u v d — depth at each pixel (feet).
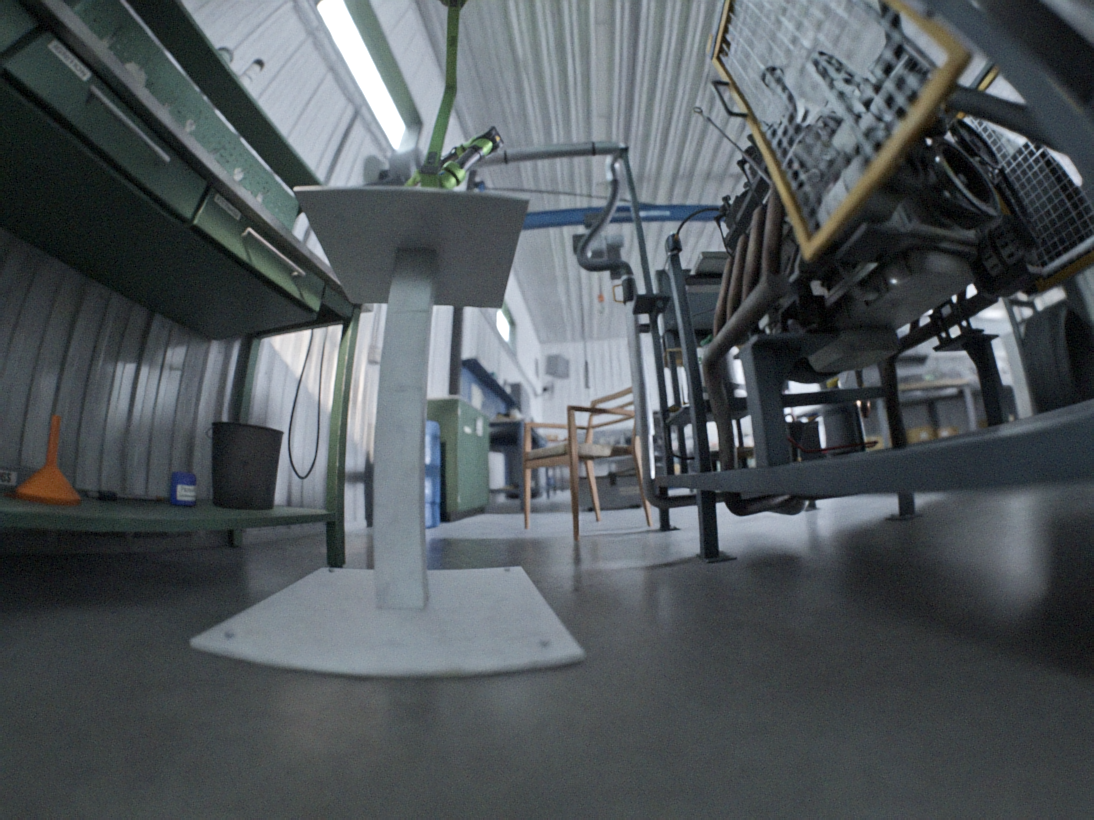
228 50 2.022
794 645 1.279
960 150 1.218
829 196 1.710
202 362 3.045
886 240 1.523
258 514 2.259
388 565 2.067
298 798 0.429
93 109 0.542
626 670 1.349
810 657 1.134
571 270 24.061
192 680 0.713
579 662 1.460
